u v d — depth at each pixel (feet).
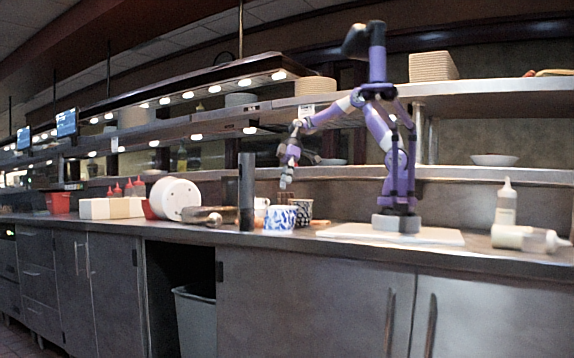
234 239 3.853
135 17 8.447
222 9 8.263
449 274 2.772
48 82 13.101
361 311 3.254
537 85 3.666
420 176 4.219
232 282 4.065
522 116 4.983
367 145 11.420
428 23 9.618
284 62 6.219
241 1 7.030
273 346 3.874
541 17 7.766
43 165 13.393
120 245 5.180
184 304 5.061
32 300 7.473
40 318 7.349
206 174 6.130
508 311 2.544
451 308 2.797
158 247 5.163
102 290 5.646
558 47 7.848
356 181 5.697
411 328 3.036
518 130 8.849
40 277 7.028
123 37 9.635
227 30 13.250
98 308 5.805
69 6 8.792
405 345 3.060
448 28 9.221
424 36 9.671
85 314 6.100
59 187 9.151
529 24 8.030
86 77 18.047
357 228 3.883
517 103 4.323
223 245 4.061
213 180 6.435
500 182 3.972
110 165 19.238
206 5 8.031
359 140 11.425
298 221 4.327
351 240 3.216
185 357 5.269
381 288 3.118
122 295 5.334
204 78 7.170
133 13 8.219
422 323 2.951
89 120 10.748
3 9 8.393
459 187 4.832
